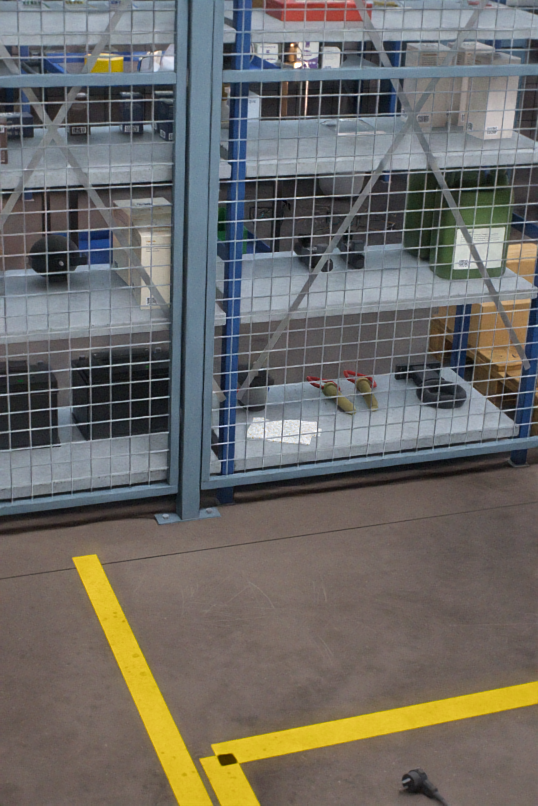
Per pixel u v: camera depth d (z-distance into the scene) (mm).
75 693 2848
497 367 4249
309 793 2597
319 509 3634
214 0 3024
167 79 3059
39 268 3535
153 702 2831
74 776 2609
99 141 3404
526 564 3421
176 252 3236
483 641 3097
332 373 4496
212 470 3576
